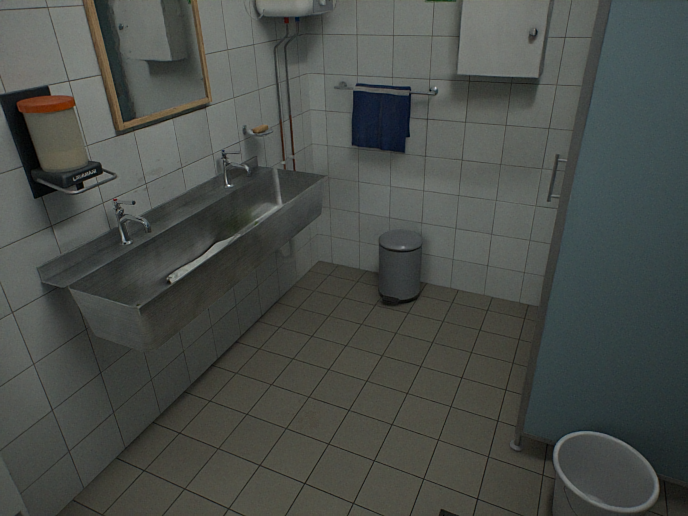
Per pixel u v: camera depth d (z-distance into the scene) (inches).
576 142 55.05
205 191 87.07
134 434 83.15
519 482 74.54
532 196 103.08
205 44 81.41
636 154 53.26
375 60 104.34
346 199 122.40
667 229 55.22
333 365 97.87
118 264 68.10
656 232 55.82
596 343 64.64
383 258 112.59
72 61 61.57
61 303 66.25
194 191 84.55
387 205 118.31
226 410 88.39
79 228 66.58
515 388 91.28
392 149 107.82
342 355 100.40
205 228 82.70
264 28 94.67
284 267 118.28
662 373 62.74
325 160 120.03
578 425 71.32
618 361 64.47
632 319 61.28
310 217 92.47
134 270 70.57
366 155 114.85
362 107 106.21
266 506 72.16
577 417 70.80
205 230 82.74
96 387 74.12
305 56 109.61
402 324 108.85
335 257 131.82
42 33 57.78
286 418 86.39
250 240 75.23
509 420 84.81
